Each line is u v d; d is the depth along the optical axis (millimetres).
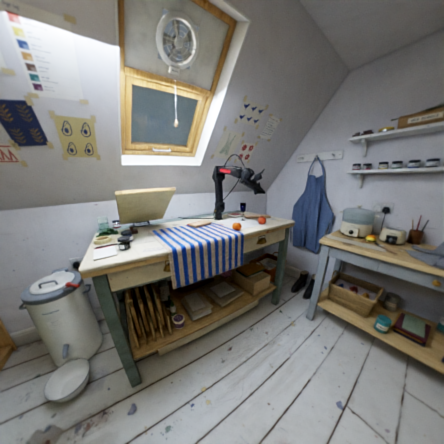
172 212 1543
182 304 1276
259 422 662
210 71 917
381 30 773
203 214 1736
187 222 1334
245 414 697
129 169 1092
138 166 1109
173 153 1294
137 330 920
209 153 1305
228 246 941
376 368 838
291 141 1592
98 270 595
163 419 679
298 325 1250
